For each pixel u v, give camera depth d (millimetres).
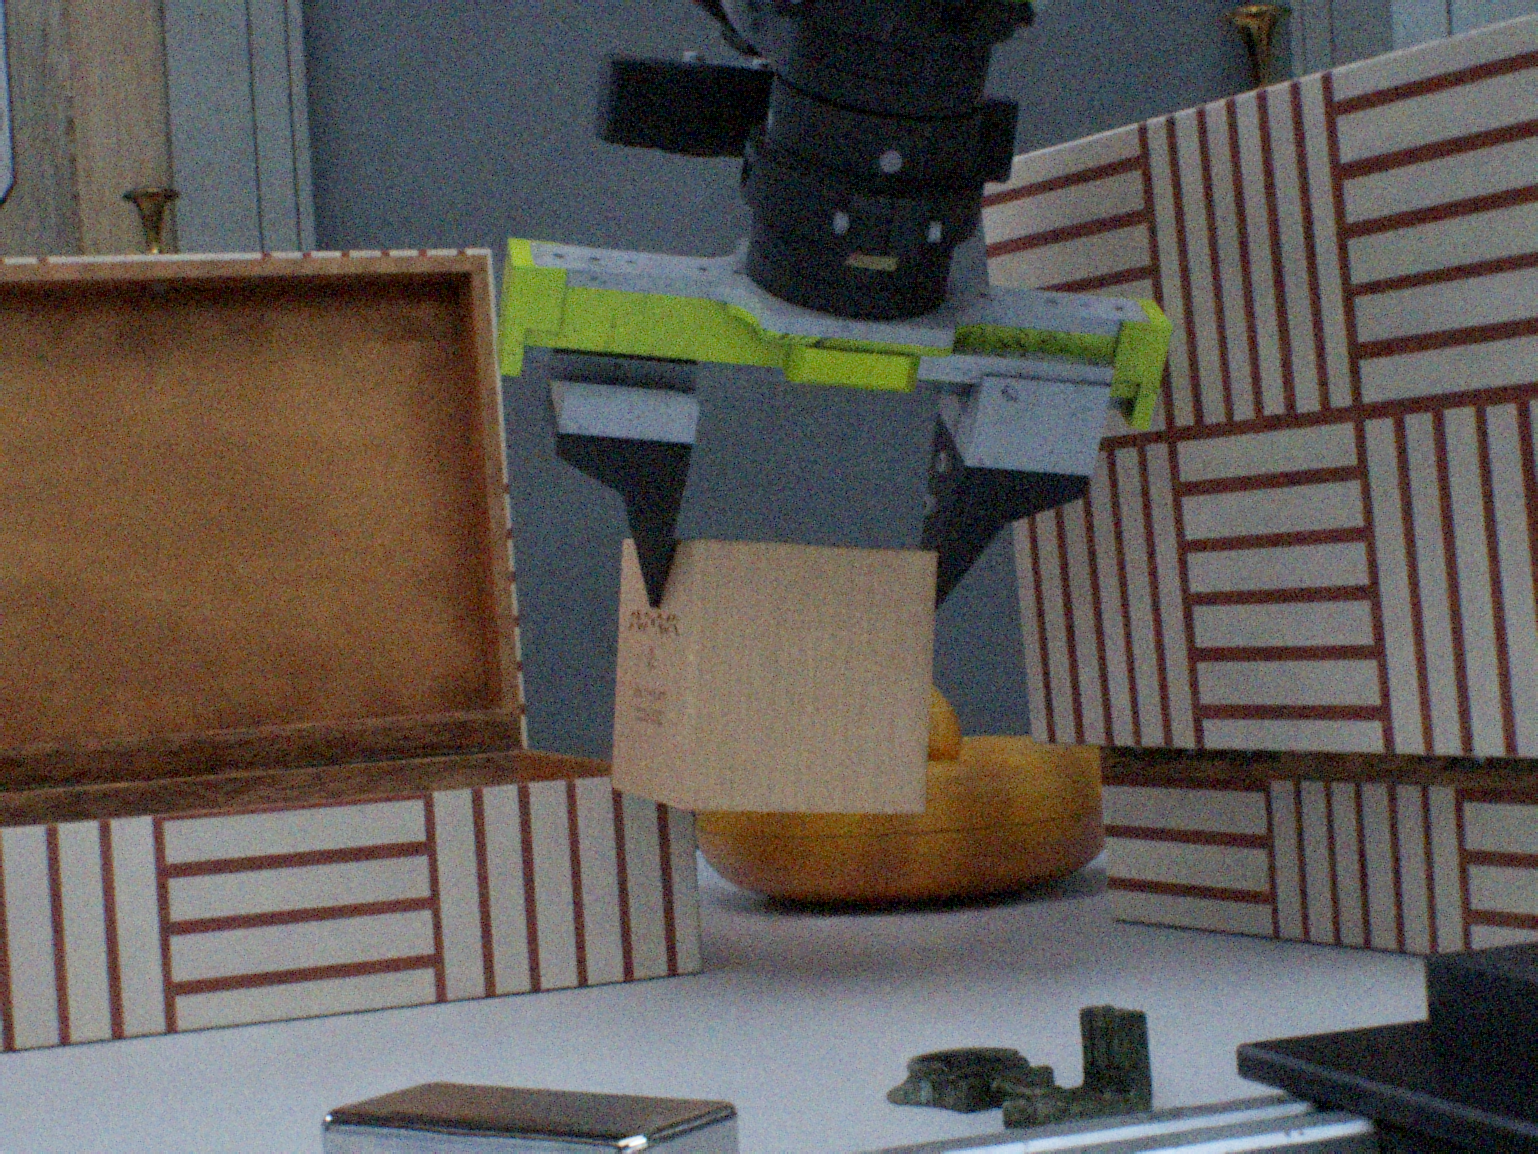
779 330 733
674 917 851
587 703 2104
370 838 818
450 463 1049
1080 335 770
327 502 1032
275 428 1027
